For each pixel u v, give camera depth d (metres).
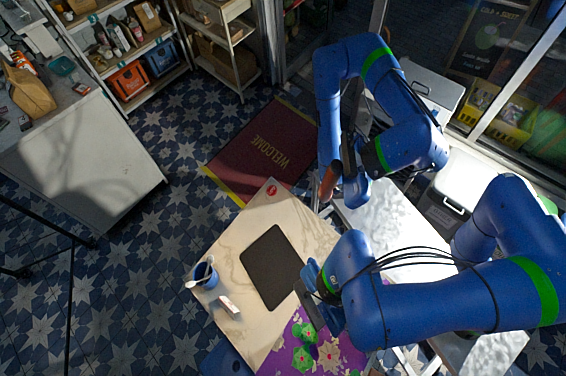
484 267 0.518
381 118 1.516
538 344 1.546
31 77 1.260
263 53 2.484
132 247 1.910
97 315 1.690
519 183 0.579
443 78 1.420
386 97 0.806
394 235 1.186
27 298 1.754
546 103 2.508
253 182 2.152
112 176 1.721
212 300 1.012
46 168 1.388
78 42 2.229
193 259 1.854
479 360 0.945
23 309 1.721
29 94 1.226
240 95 2.521
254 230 1.149
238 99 2.653
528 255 0.522
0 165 1.227
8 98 1.381
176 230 1.967
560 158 2.192
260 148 2.326
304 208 1.196
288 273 1.051
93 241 1.893
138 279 1.796
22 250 1.922
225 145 2.358
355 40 0.866
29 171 1.332
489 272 0.502
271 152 2.300
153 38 2.410
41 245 1.937
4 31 1.708
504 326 0.476
